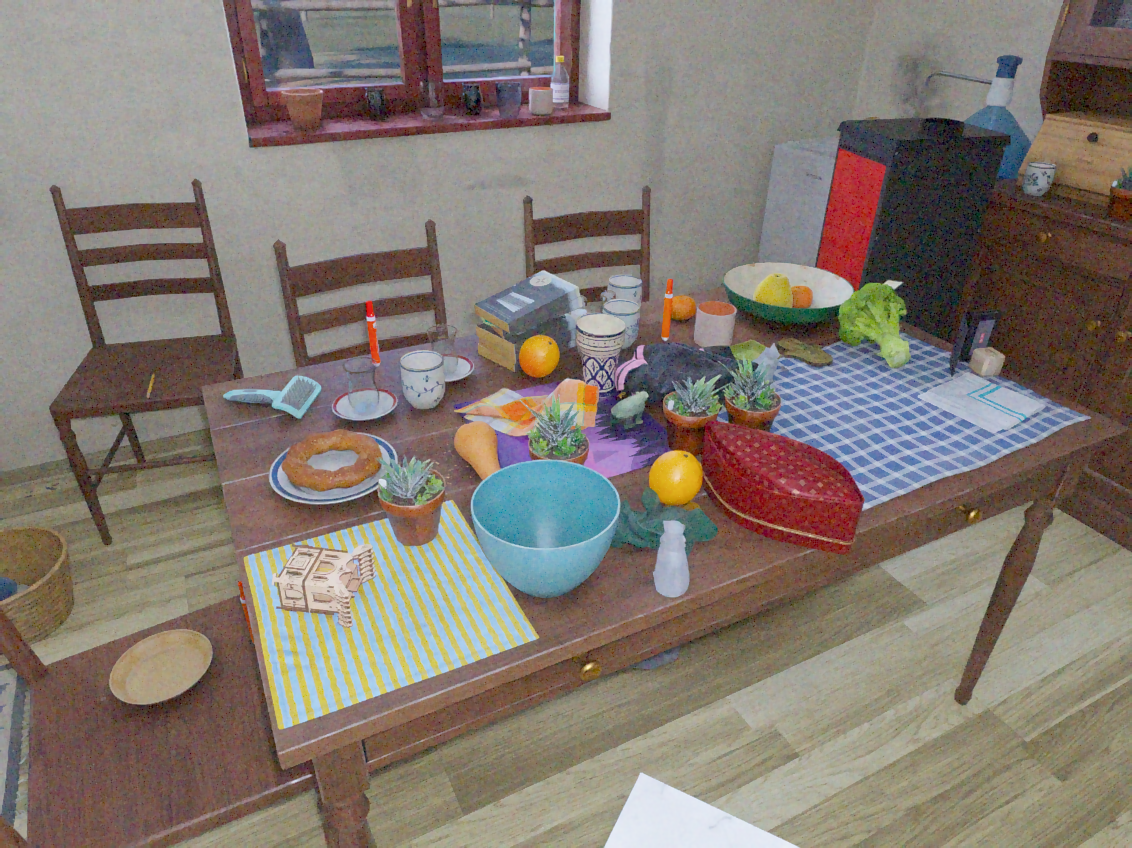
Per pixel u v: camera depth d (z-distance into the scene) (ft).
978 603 6.609
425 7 8.066
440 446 4.118
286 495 3.618
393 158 8.018
